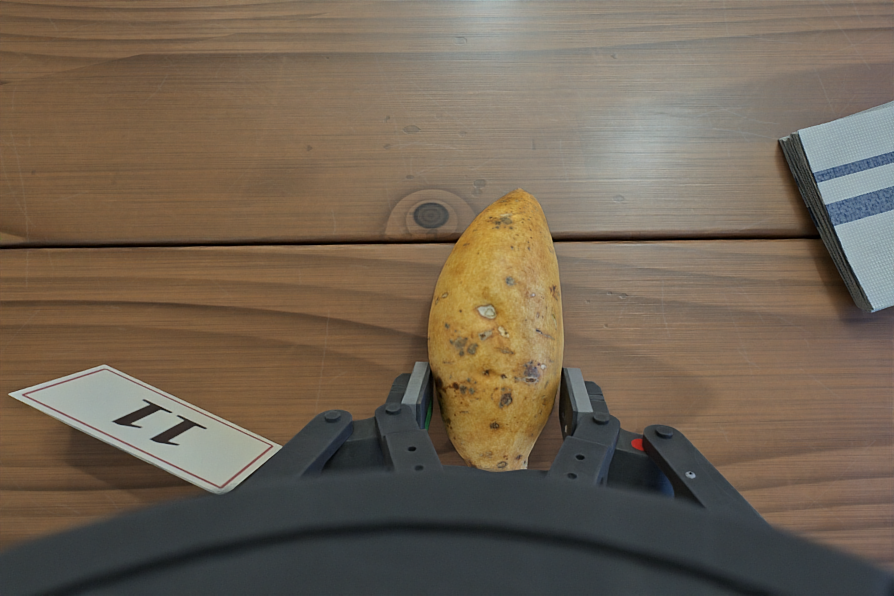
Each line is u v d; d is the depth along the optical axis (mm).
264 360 242
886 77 268
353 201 255
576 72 267
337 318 245
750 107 264
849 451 236
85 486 232
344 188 256
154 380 240
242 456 217
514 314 196
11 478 233
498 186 257
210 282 248
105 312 245
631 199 256
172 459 198
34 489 232
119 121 262
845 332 245
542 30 271
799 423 238
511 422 197
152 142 260
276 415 238
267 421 237
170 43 269
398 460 148
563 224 254
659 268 250
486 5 274
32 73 266
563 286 248
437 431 237
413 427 173
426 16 272
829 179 244
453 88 266
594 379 241
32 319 245
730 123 263
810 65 268
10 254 250
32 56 268
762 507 232
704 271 250
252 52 269
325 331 244
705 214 255
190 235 252
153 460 194
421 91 265
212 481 196
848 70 268
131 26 271
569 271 249
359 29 271
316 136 261
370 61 268
